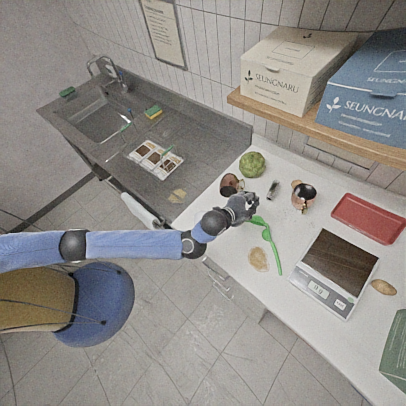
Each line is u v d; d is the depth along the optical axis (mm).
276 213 1018
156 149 1381
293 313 804
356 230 920
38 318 1334
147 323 1666
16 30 1648
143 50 1402
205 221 658
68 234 787
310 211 1001
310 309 804
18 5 1628
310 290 803
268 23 815
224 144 1336
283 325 1544
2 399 1614
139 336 1630
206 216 663
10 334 1786
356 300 759
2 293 1170
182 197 1172
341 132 636
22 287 1261
